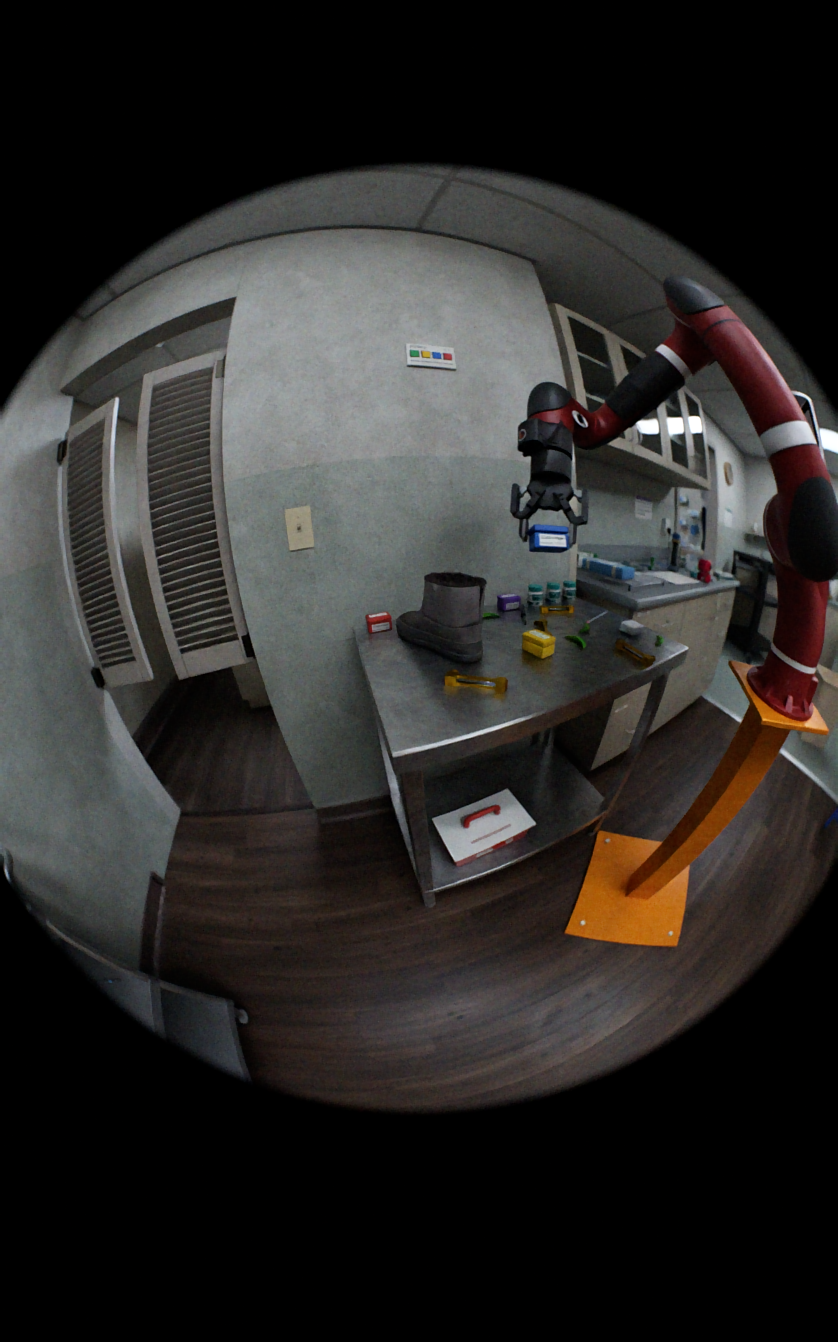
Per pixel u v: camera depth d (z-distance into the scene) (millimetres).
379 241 340
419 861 584
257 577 746
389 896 809
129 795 716
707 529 1902
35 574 361
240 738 1648
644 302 439
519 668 570
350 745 1027
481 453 786
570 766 1081
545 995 364
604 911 592
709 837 397
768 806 571
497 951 567
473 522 862
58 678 476
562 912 652
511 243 348
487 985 449
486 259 439
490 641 694
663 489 1434
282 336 483
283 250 273
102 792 560
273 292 383
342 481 720
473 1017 338
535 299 559
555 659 589
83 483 459
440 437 739
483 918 698
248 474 636
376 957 574
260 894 754
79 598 588
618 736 1101
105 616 665
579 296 614
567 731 1278
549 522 930
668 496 1468
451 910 744
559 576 1019
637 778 1125
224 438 572
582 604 905
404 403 674
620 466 1238
